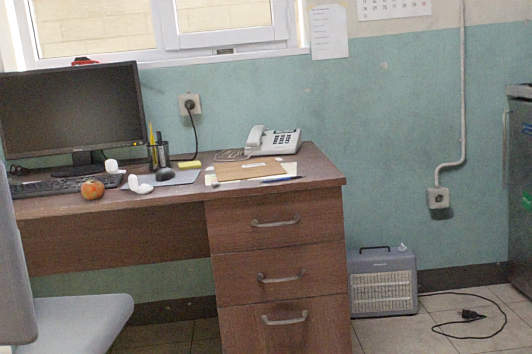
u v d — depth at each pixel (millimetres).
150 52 2243
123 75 1958
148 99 2162
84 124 1975
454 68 2219
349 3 2134
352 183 2297
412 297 2210
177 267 2326
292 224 1602
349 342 1700
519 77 2246
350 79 2200
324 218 1605
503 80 2244
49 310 1461
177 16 2233
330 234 1617
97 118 1977
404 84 2219
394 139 2267
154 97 2162
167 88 2158
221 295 1636
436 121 2263
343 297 1665
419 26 2172
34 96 1931
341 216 1607
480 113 2268
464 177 2325
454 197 2342
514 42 2212
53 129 1964
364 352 2008
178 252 2142
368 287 2206
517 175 2207
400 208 2336
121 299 1494
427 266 2405
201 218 2118
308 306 1664
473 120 2273
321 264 1636
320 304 1665
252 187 1549
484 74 2233
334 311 1673
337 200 1595
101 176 1801
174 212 2105
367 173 2292
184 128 2197
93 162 2080
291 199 1585
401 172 2301
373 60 2189
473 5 2168
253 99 2191
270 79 2178
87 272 2303
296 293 1651
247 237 1601
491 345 1976
